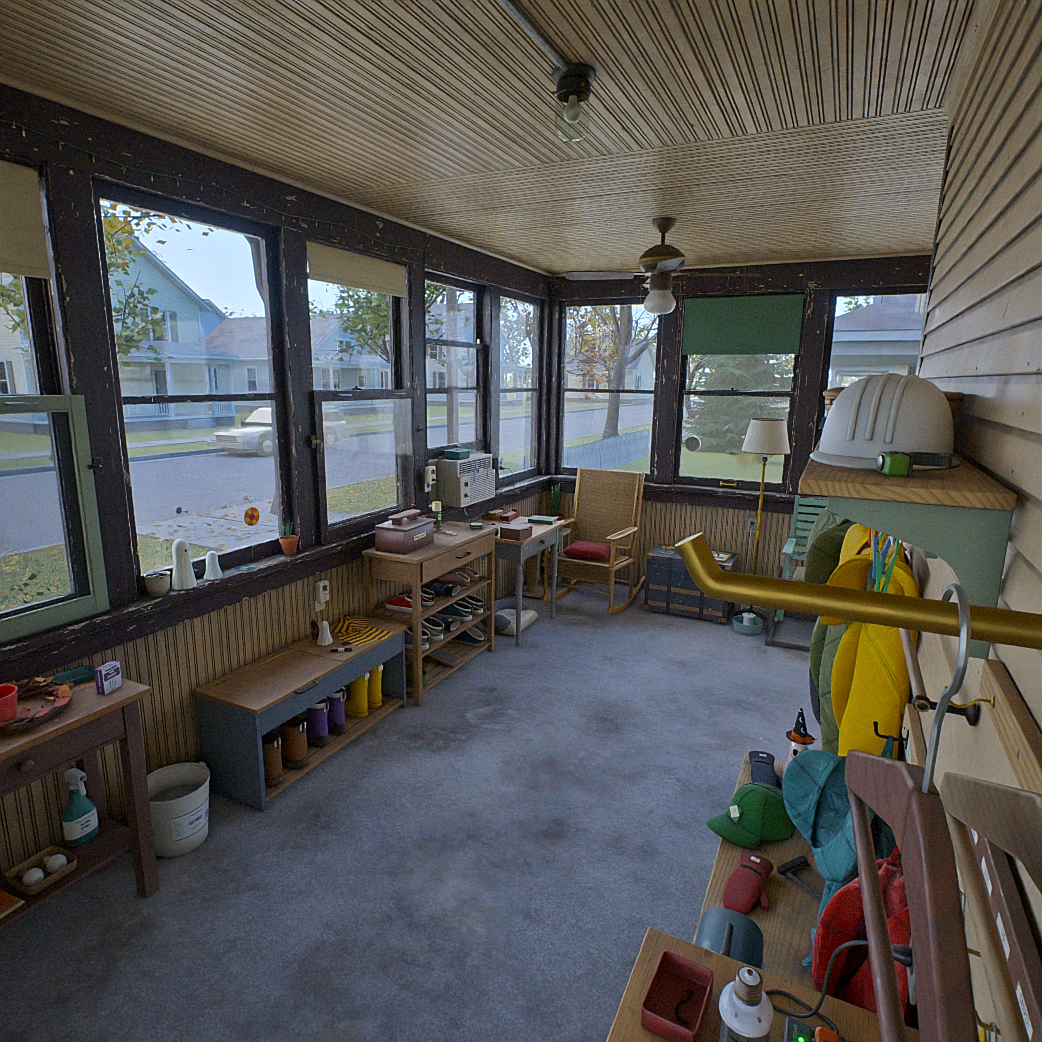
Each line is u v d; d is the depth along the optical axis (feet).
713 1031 3.067
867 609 0.886
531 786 9.491
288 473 10.434
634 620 16.068
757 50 5.684
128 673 8.178
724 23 5.285
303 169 9.157
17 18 5.334
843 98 6.631
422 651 11.828
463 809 8.967
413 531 11.583
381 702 11.413
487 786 9.477
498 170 9.100
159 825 7.872
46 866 6.788
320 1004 6.161
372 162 8.818
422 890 7.545
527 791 9.375
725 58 5.835
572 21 5.267
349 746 10.451
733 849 6.125
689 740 10.756
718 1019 3.125
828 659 6.352
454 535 12.849
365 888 7.563
